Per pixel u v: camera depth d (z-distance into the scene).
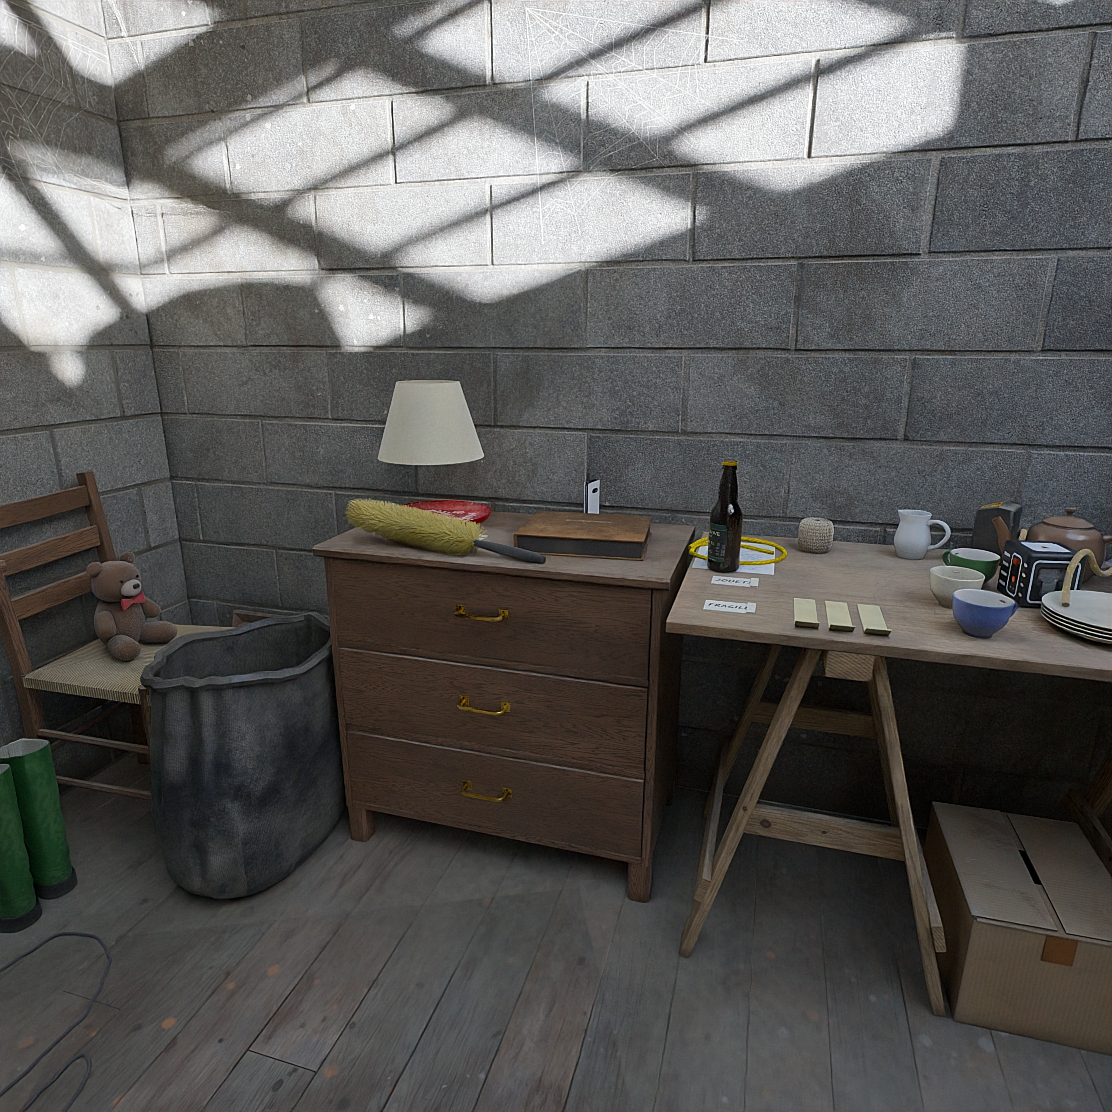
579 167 1.715
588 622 1.500
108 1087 1.242
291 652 1.931
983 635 1.179
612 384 1.830
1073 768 1.759
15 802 1.525
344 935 1.560
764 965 1.487
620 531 1.592
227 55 1.887
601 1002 1.404
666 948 1.529
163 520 2.292
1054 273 1.512
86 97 1.930
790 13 1.518
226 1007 1.391
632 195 1.699
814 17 1.508
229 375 2.145
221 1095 1.229
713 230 1.670
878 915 1.618
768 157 1.599
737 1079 1.258
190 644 1.745
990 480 1.644
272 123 1.902
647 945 1.536
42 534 1.913
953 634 1.198
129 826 1.908
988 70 1.450
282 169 1.927
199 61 1.913
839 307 1.638
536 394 1.893
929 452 1.665
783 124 1.574
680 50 1.593
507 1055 1.300
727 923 1.595
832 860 1.789
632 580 1.434
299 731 1.655
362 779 1.789
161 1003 1.399
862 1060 1.292
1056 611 1.200
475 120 1.754
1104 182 1.445
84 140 1.934
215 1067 1.276
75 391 1.969
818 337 1.666
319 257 1.969
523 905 1.643
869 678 1.179
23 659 1.745
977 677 1.767
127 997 1.412
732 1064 1.284
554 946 1.533
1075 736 1.739
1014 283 1.532
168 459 2.297
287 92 1.868
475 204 1.807
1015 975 1.307
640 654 1.486
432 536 1.579
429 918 1.606
